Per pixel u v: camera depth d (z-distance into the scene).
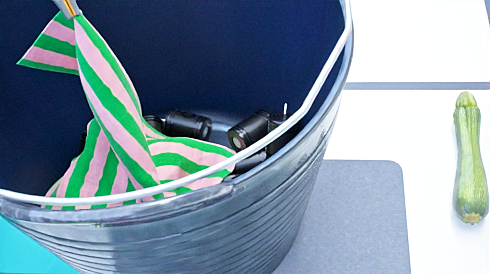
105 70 0.511
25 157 0.625
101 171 0.610
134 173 0.559
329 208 0.690
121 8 0.670
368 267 0.643
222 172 0.652
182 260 0.479
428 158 0.724
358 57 0.834
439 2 0.888
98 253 0.454
